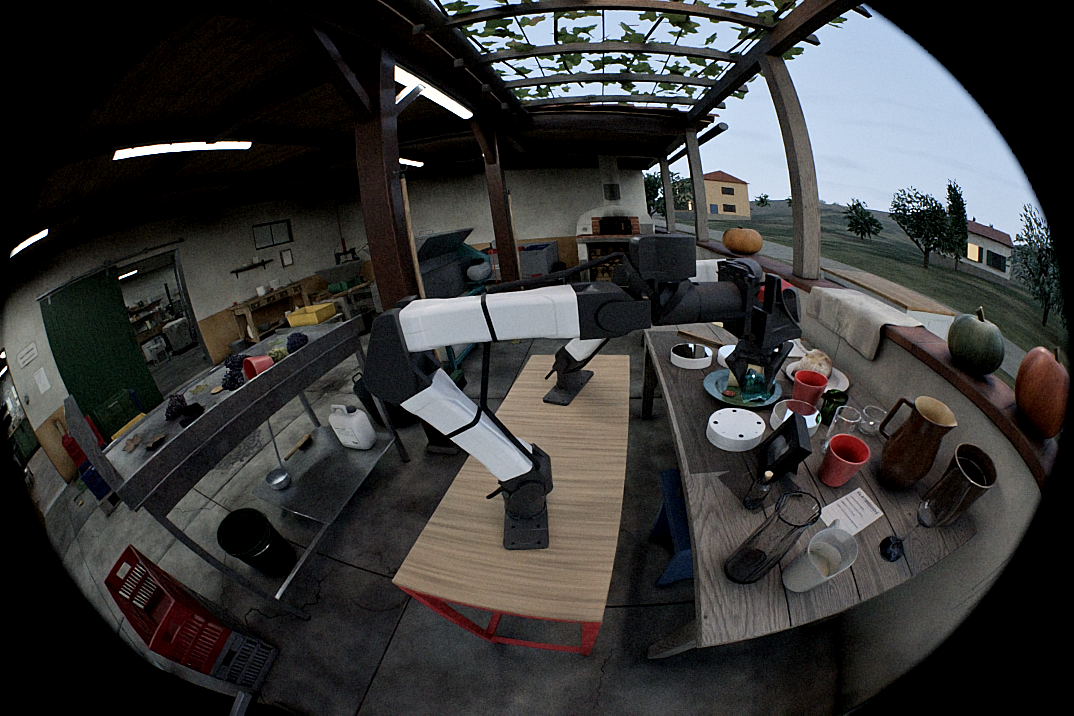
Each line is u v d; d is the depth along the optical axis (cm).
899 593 27.0
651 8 57.6
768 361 52.2
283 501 116.8
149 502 36.8
